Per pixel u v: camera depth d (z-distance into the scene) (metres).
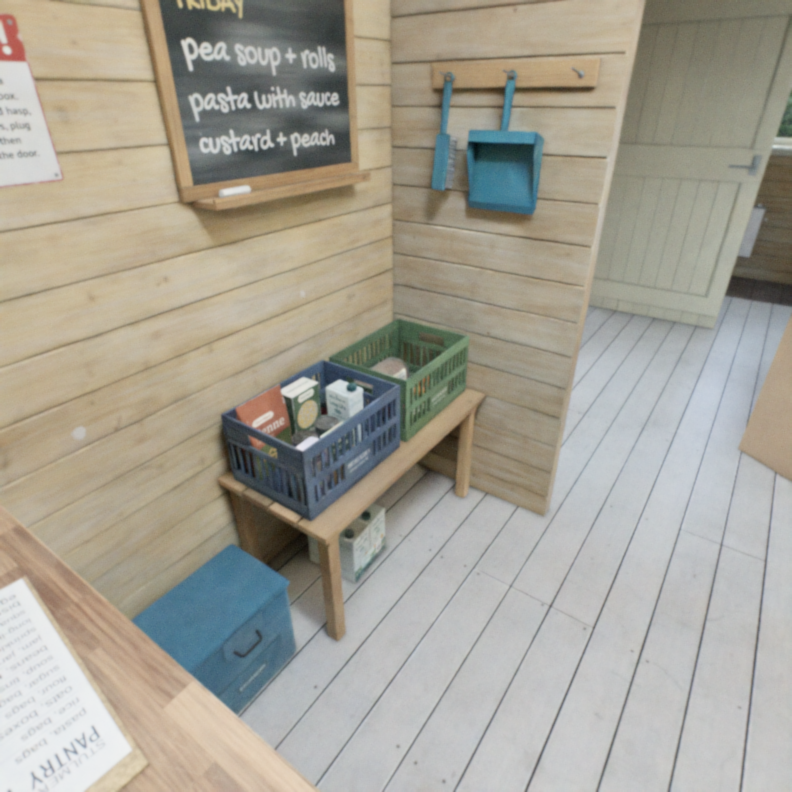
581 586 1.706
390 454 1.566
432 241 1.767
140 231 1.107
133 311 1.145
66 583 0.619
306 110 1.360
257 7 1.165
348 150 1.529
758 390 2.823
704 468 2.239
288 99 1.303
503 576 1.743
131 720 0.483
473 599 1.664
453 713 1.358
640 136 3.317
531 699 1.388
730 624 1.581
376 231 1.771
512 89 1.383
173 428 1.319
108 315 1.102
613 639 1.539
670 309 3.644
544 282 1.598
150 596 1.413
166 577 1.441
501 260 1.650
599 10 1.240
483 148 1.523
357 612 1.625
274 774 0.444
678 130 3.193
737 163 3.085
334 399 1.527
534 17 1.323
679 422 2.556
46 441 1.071
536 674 1.448
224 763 0.451
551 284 1.588
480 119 1.506
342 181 1.442
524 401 1.819
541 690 1.409
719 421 2.559
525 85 1.386
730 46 2.902
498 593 1.684
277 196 1.271
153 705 0.495
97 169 1.004
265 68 1.225
